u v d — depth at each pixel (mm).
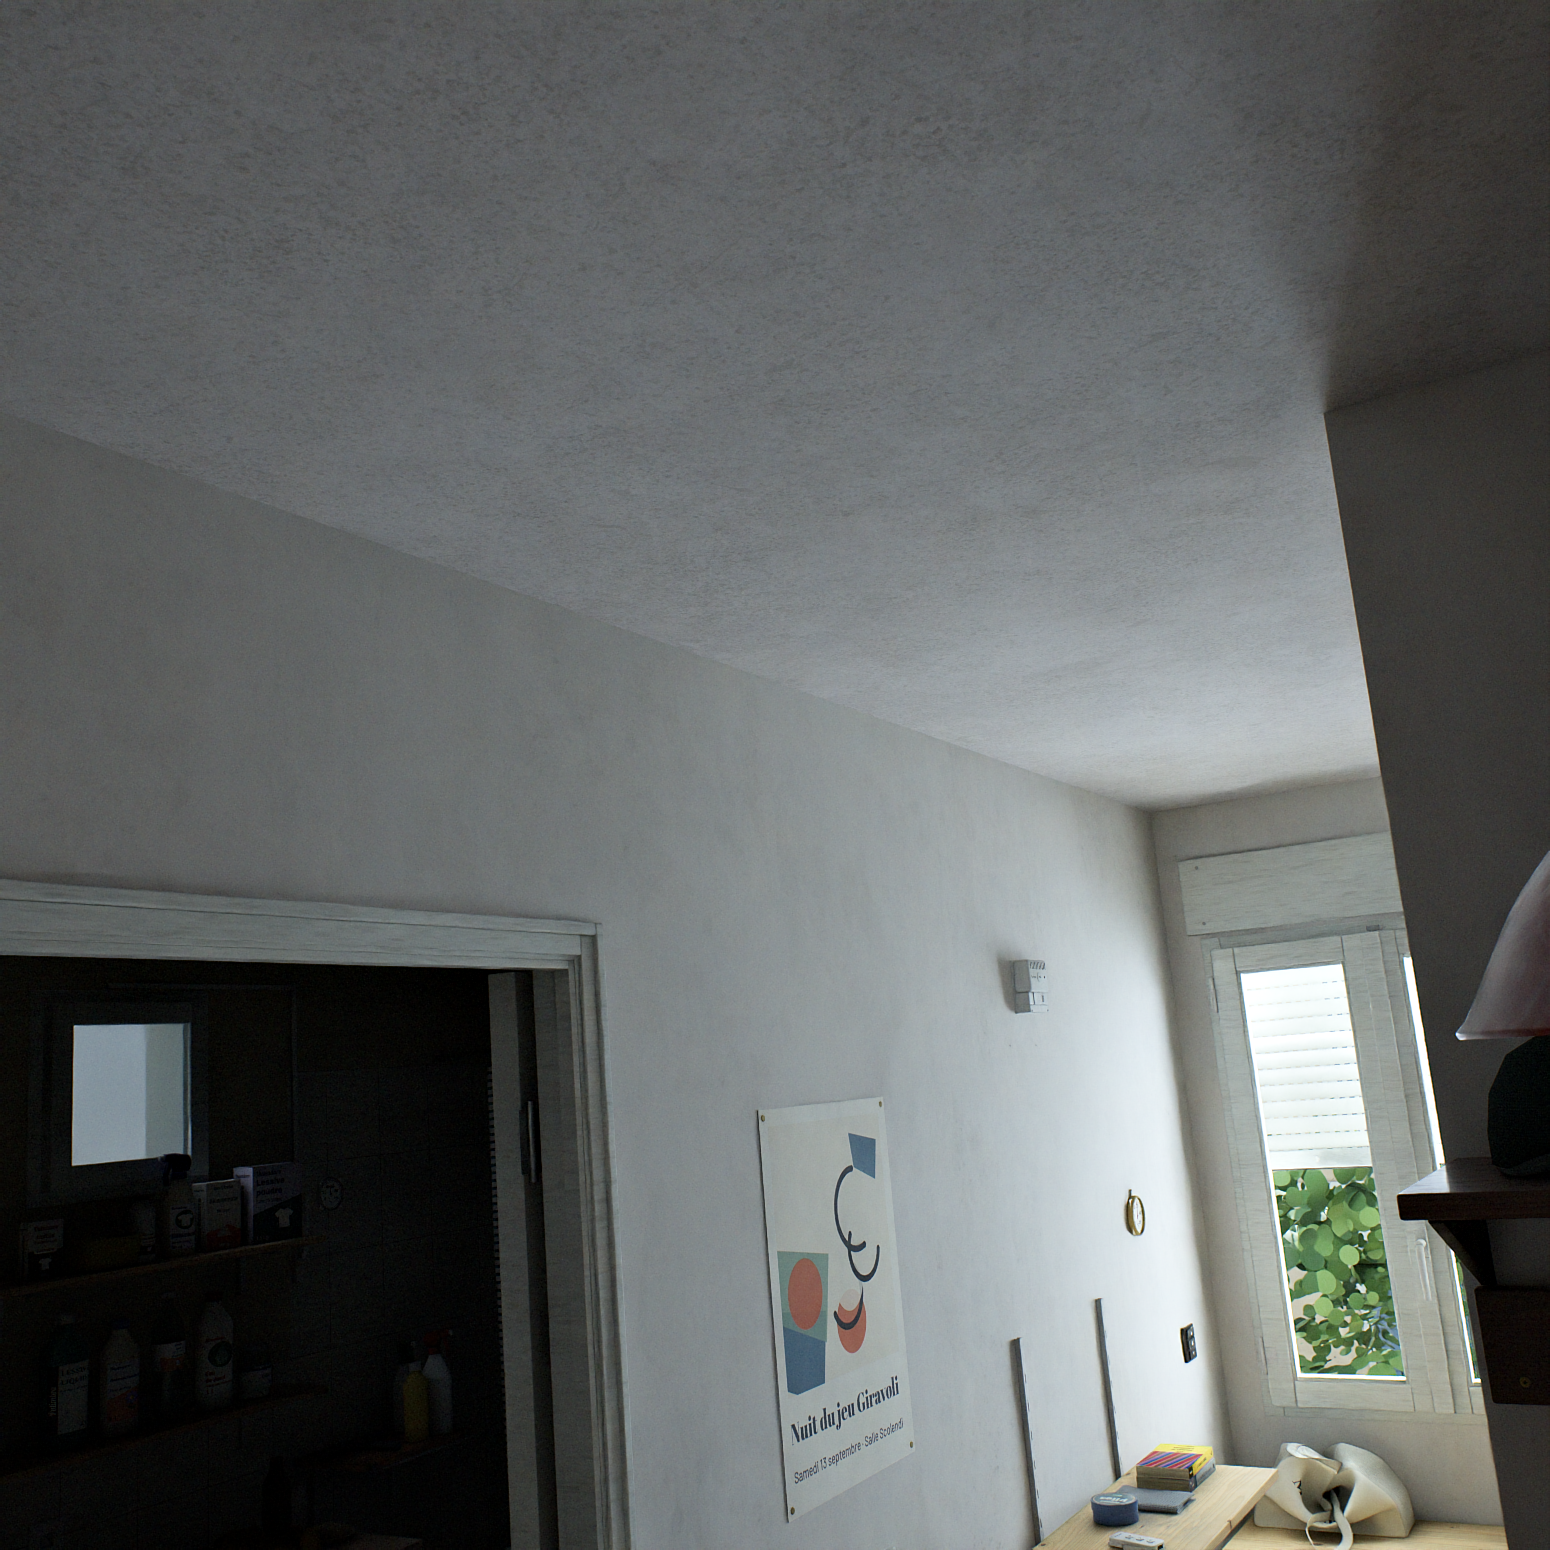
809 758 2533
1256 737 3246
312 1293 4118
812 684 2511
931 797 2931
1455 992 1449
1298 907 3912
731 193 1108
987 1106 2911
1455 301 1365
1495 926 1438
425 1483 4345
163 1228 3658
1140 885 3976
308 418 1411
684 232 1154
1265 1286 3808
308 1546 3537
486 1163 4775
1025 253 1223
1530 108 1086
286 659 1586
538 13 910
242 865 1492
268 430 1429
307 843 1568
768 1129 2227
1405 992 3730
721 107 1010
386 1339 4311
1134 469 1696
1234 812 4044
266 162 1030
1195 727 3094
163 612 1463
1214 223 1202
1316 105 1061
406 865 1685
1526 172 1167
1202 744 3275
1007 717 2867
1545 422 1472
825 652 2327
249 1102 4046
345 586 1677
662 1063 2033
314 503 1607
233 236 1113
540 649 1958
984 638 2321
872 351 1368
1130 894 3891
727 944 2220
